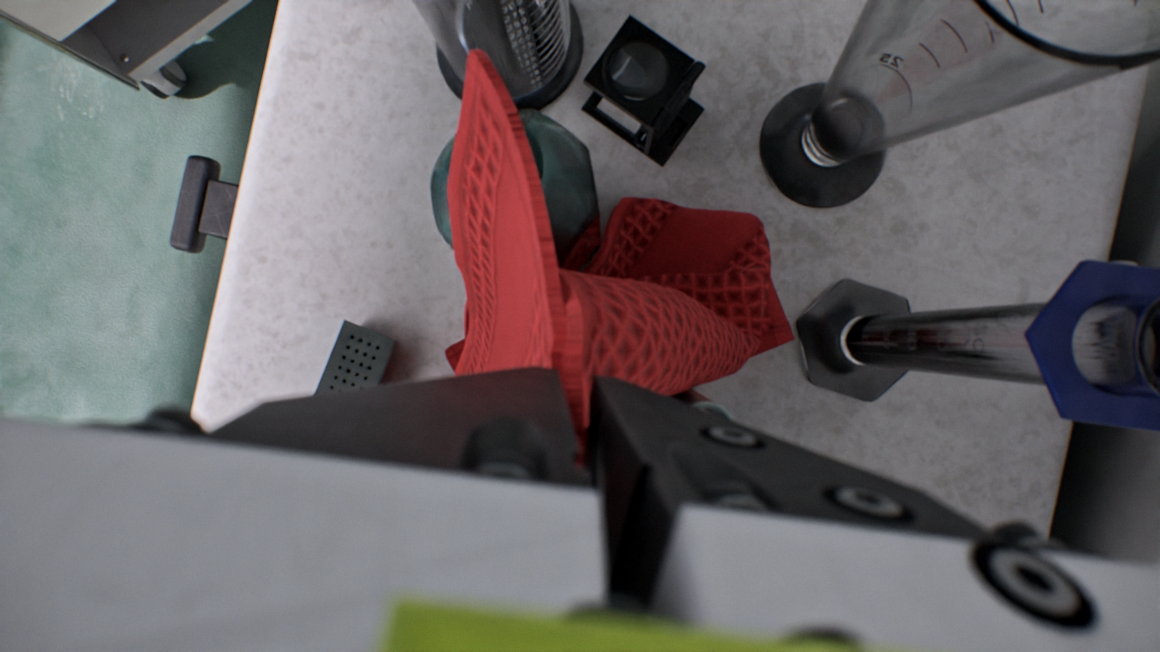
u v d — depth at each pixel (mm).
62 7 739
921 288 355
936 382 354
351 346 356
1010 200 353
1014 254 353
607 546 76
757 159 359
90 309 999
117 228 998
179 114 995
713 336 243
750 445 78
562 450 63
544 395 88
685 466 70
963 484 353
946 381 354
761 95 359
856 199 356
